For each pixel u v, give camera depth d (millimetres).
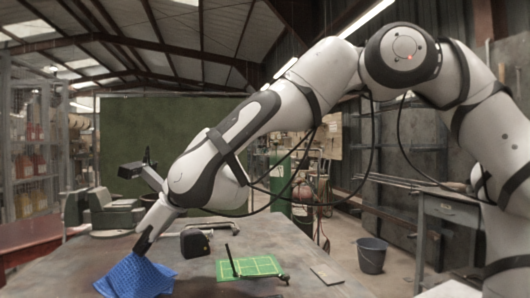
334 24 4223
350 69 443
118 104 2748
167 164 2881
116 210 960
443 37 398
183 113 2903
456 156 2097
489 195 438
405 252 2726
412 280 2129
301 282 634
